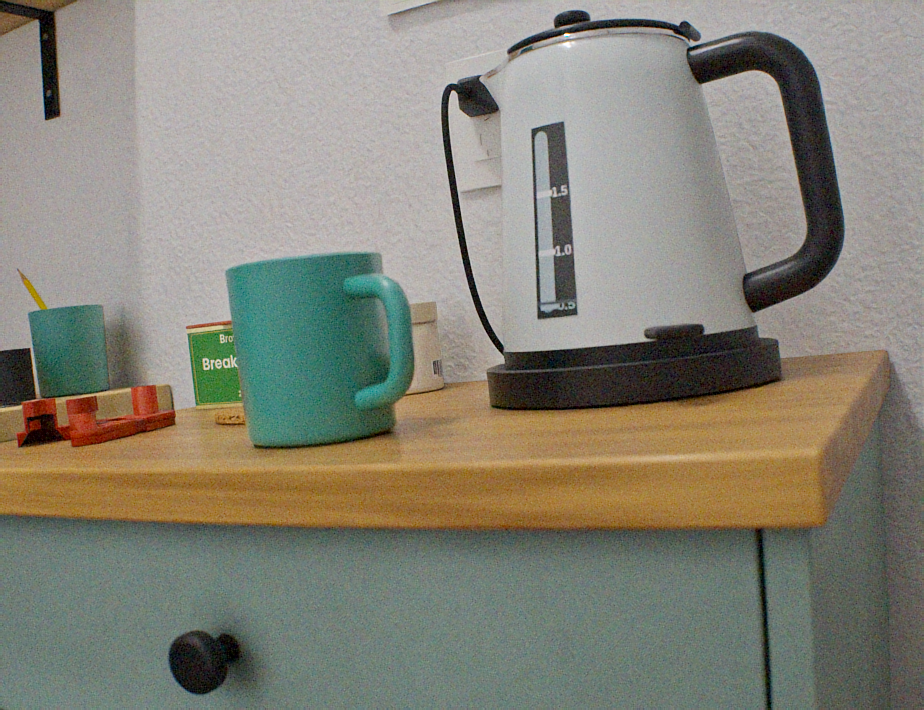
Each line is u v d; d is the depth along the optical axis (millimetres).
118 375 1046
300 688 461
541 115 548
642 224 524
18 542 559
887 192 667
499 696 409
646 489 345
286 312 479
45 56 1064
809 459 317
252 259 943
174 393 1007
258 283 482
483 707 413
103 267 1045
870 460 585
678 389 509
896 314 670
